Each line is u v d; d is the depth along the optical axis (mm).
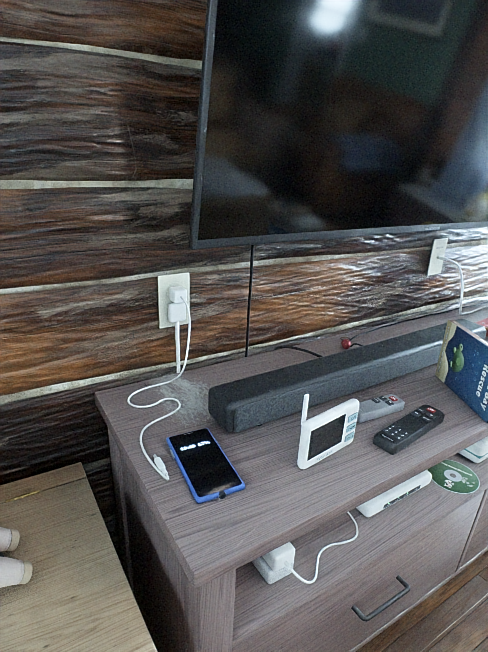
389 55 757
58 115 685
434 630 1010
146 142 776
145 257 848
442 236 1331
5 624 563
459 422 790
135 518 839
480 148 1020
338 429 673
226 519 561
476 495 959
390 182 917
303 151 765
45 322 794
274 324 1087
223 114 657
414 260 1298
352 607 814
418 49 783
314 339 1191
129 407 795
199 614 559
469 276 1490
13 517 737
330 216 876
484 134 1002
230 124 671
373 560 787
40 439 862
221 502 589
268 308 1061
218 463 647
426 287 1377
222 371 940
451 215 1090
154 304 894
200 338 982
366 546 805
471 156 1016
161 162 805
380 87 782
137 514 816
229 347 1038
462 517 964
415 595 987
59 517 744
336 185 844
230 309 998
